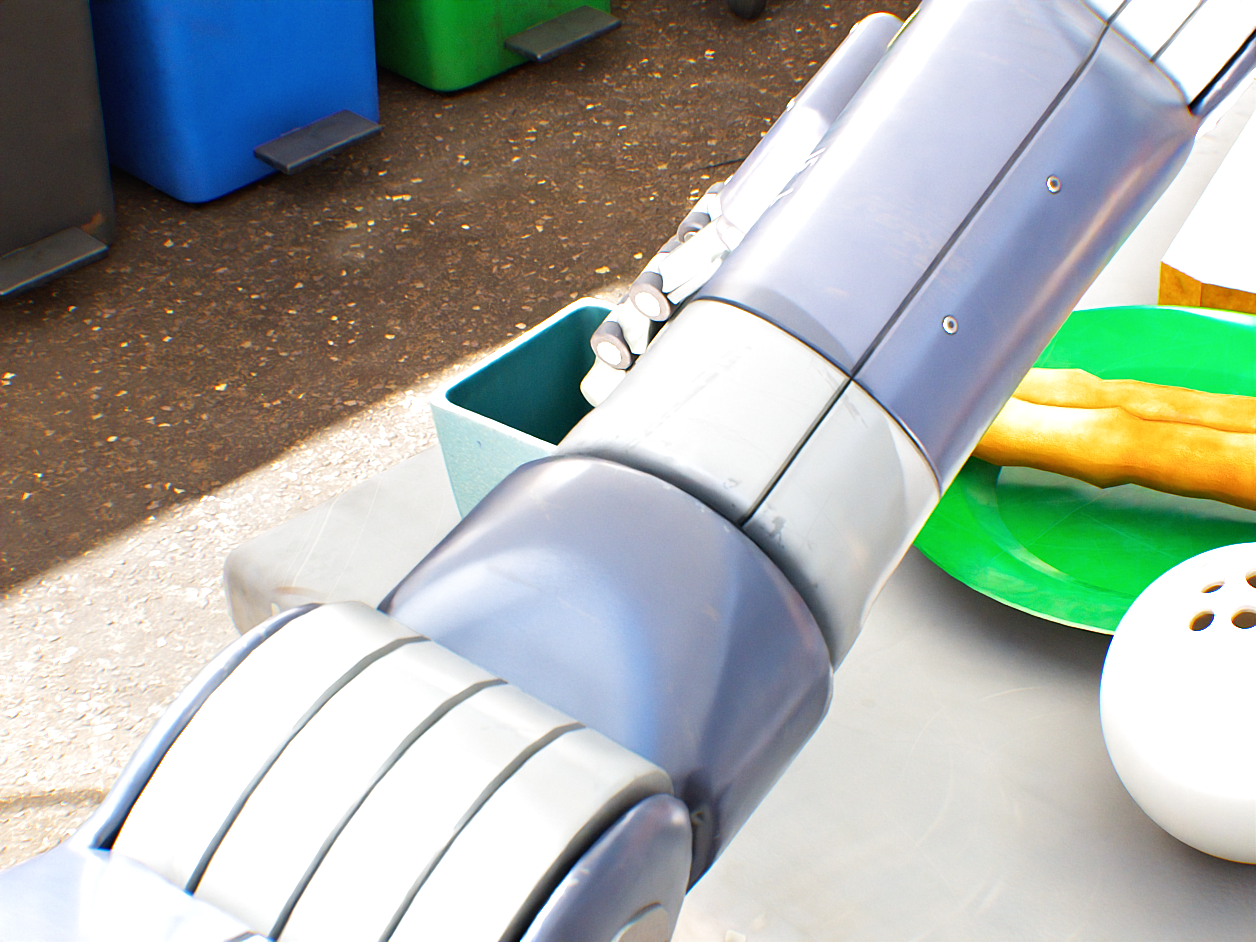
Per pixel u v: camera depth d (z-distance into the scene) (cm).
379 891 44.7
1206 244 115.0
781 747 53.0
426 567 52.4
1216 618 83.8
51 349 261.5
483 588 51.5
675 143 289.9
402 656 48.1
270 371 256.5
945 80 60.7
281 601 102.9
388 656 48.0
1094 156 60.8
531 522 52.3
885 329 56.6
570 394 102.3
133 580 230.4
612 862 45.8
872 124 60.4
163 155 279.1
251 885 45.0
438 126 295.5
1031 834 89.9
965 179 59.0
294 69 281.4
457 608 51.4
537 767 46.4
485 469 96.4
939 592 100.8
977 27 61.7
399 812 45.3
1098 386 103.7
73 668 221.0
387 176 286.8
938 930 86.5
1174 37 64.3
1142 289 117.6
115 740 213.3
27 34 257.1
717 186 84.6
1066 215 60.1
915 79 61.1
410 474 108.7
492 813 45.4
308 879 45.0
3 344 262.6
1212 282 112.4
